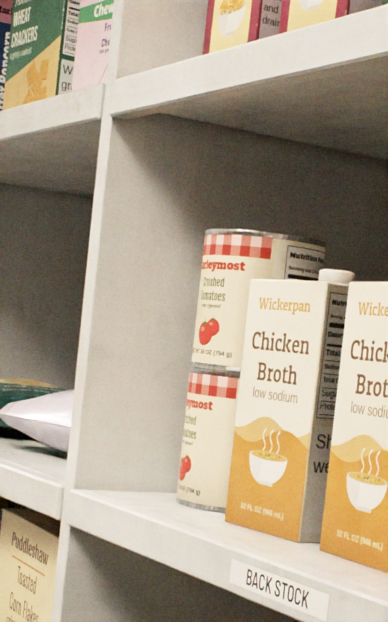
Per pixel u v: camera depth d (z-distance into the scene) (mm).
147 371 1186
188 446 1125
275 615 1285
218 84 977
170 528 997
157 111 1089
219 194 1205
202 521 1036
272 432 1005
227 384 1098
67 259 1952
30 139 1330
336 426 937
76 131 1324
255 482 1018
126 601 1199
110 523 1084
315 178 1257
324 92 998
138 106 1090
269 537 987
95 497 1116
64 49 1496
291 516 980
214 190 1202
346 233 1281
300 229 1254
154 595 1213
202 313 1119
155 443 1198
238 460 1037
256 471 1018
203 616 1243
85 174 1676
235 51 959
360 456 910
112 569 1188
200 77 1002
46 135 1291
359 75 925
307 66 876
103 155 1152
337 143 1227
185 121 1180
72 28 1499
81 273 1965
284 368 997
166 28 1161
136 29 1147
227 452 1099
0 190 1888
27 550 1342
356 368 921
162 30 1159
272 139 1228
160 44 1160
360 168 1282
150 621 1214
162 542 1006
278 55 908
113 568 1189
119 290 1164
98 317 1156
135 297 1172
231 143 1206
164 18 1159
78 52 1434
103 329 1160
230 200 1212
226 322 1097
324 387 971
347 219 1280
